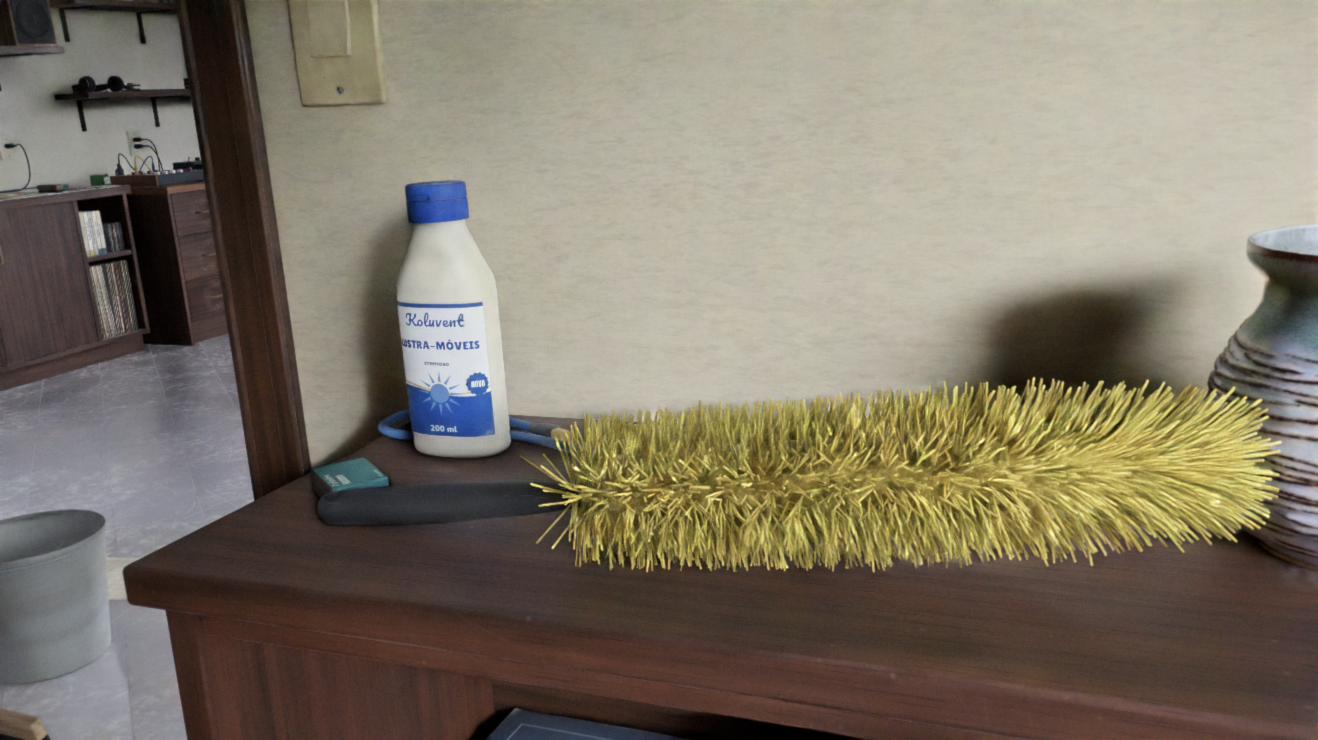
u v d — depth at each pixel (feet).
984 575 1.824
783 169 2.543
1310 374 1.672
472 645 1.814
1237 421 1.617
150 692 7.045
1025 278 2.409
